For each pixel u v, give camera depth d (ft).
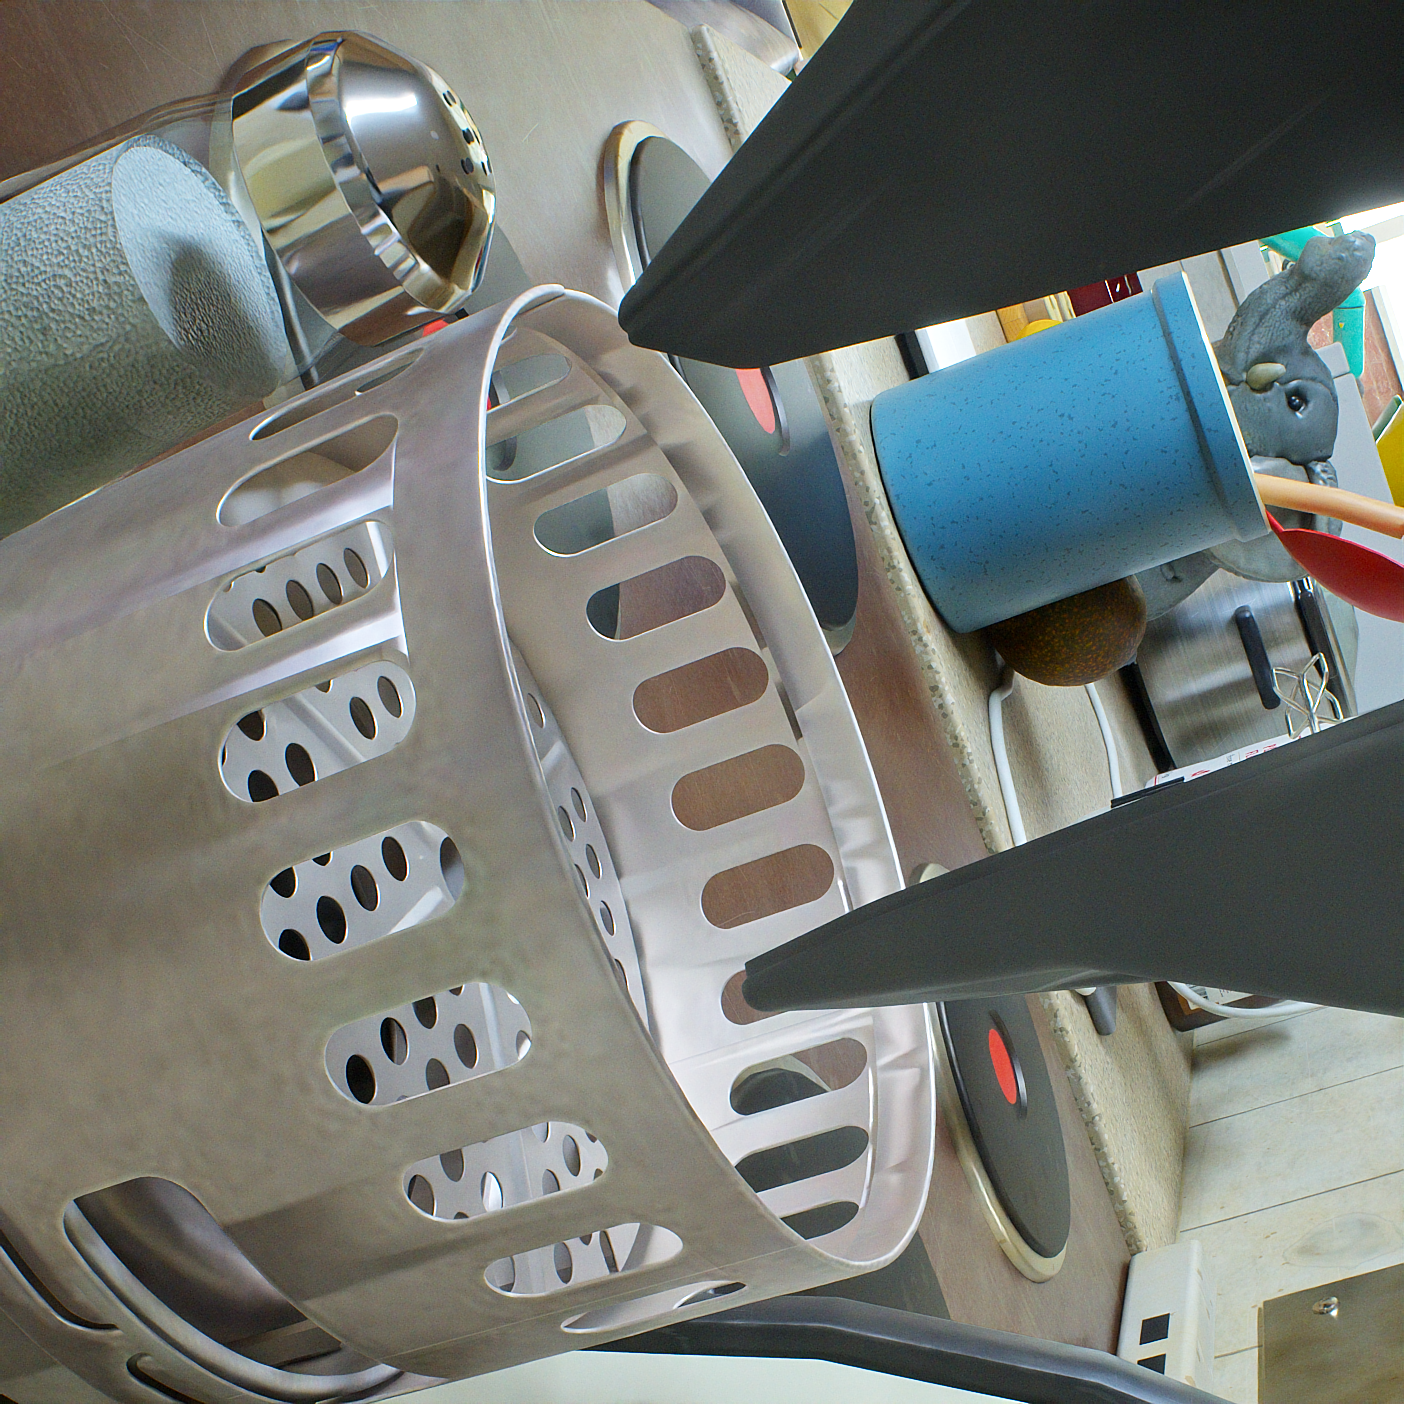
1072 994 2.942
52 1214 0.470
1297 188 0.431
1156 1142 3.293
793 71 18.895
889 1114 0.644
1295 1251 3.014
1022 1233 2.194
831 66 0.374
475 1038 0.559
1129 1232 2.911
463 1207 0.529
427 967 0.428
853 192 0.395
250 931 0.434
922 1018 0.665
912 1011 0.669
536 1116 0.441
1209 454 2.604
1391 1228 2.962
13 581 0.492
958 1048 2.136
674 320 0.428
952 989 0.388
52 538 0.501
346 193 0.628
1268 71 0.387
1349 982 0.289
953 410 2.688
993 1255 2.122
